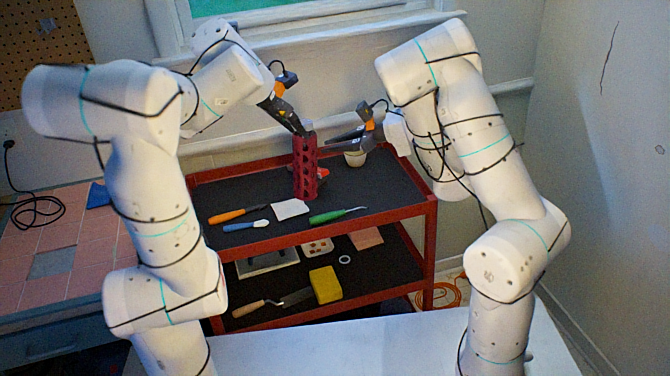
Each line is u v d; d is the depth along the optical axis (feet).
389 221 5.012
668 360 5.372
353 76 5.878
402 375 3.847
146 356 3.065
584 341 6.680
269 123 5.893
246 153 6.002
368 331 4.203
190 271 2.772
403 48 3.114
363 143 4.209
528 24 6.174
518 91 6.622
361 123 6.206
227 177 5.868
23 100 2.129
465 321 4.223
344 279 5.907
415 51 3.067
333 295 5.594
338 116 6.076
